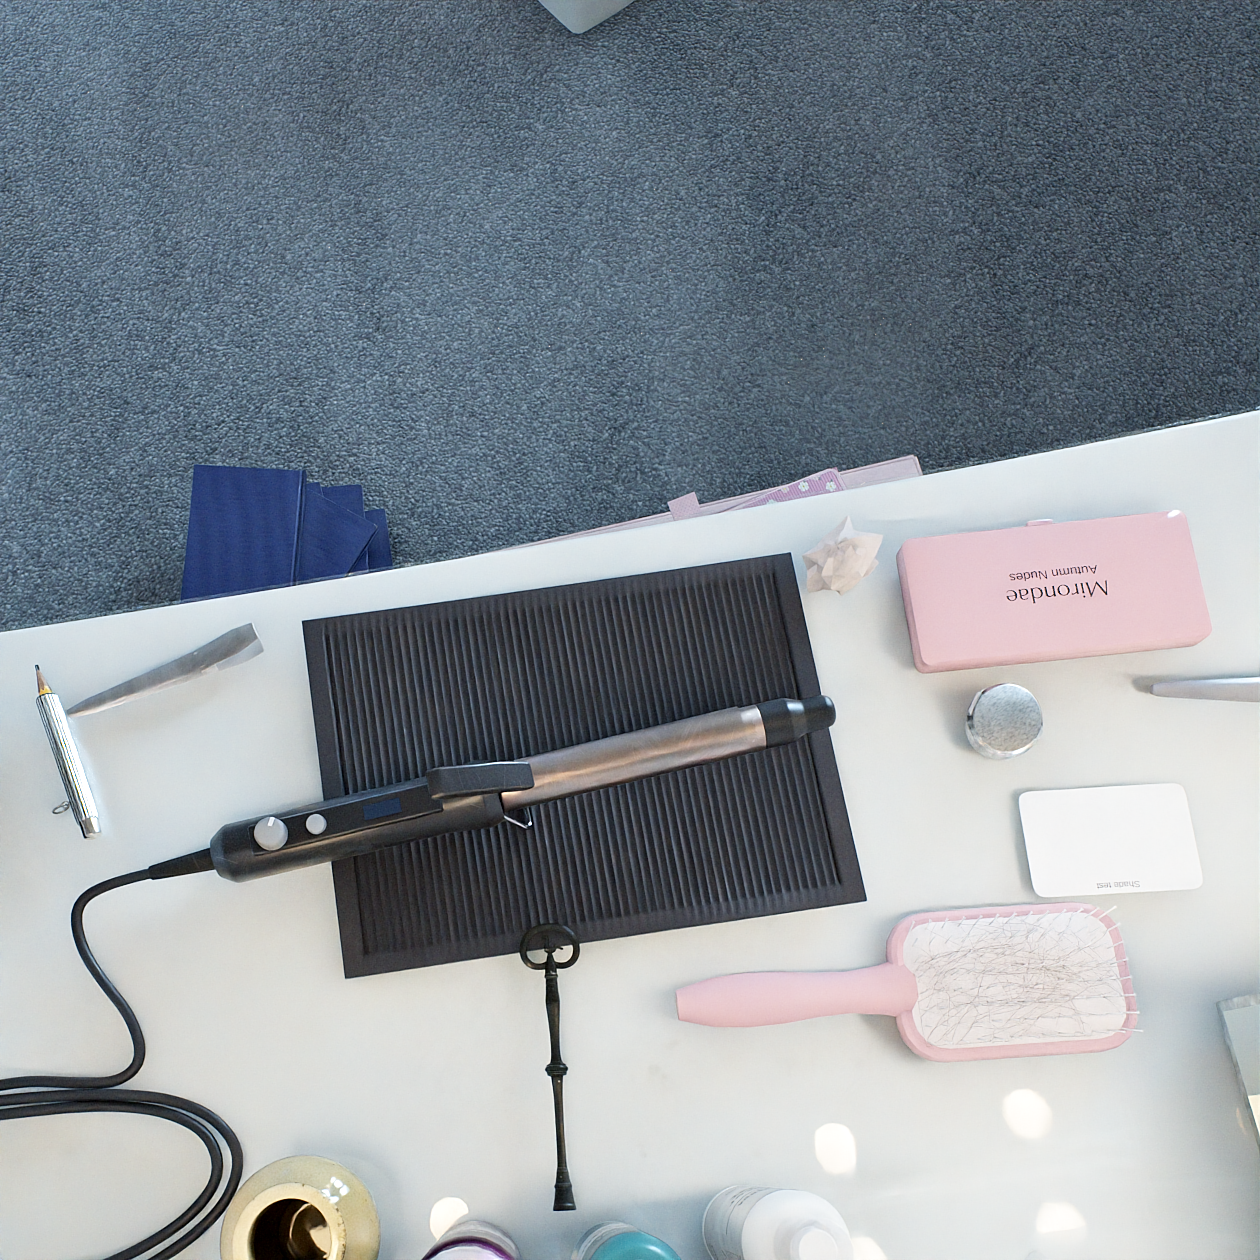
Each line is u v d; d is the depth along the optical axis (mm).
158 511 1615
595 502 1622
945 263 1704
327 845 697
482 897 721
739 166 1738
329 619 760
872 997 698
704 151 1744
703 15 1793
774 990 698
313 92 1762
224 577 1513
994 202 1725
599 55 1778
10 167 1730
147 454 1634
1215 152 1740
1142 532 761
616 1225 628
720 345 1676
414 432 1644
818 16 1792
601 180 1733
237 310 1684
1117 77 1767
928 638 746
